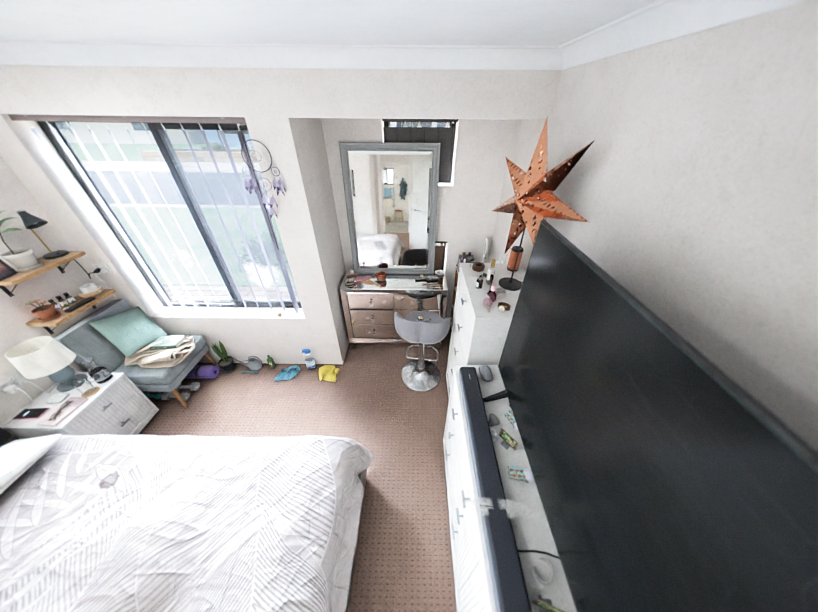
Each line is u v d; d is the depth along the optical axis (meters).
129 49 1.328
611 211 1.023
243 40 1.217
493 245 2.549
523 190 1.284
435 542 1.623
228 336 2.536
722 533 0.398
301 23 0.967
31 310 1.788
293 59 1.360
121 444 1.507
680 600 0.460
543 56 1.334
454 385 1.612
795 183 0.532
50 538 1.175
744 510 0.373
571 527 0.772
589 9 0.817
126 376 2.003
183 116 1.521
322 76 1.408
